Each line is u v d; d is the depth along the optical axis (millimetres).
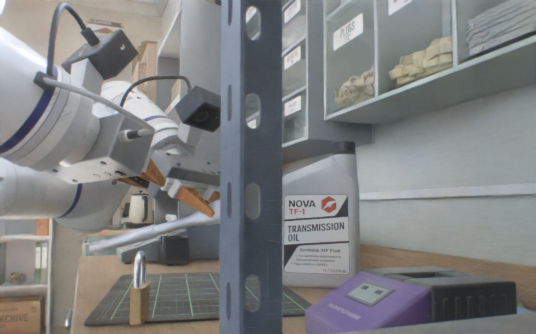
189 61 1647
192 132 679
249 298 742
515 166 739
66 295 3995
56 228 3998
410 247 972
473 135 820
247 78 269
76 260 4039
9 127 409
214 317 612
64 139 442
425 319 432
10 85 397
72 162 479
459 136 851
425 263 891
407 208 984
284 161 1519
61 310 3975
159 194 631
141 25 4350
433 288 438
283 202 890
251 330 262
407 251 943
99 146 473
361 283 524
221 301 254
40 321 3658
